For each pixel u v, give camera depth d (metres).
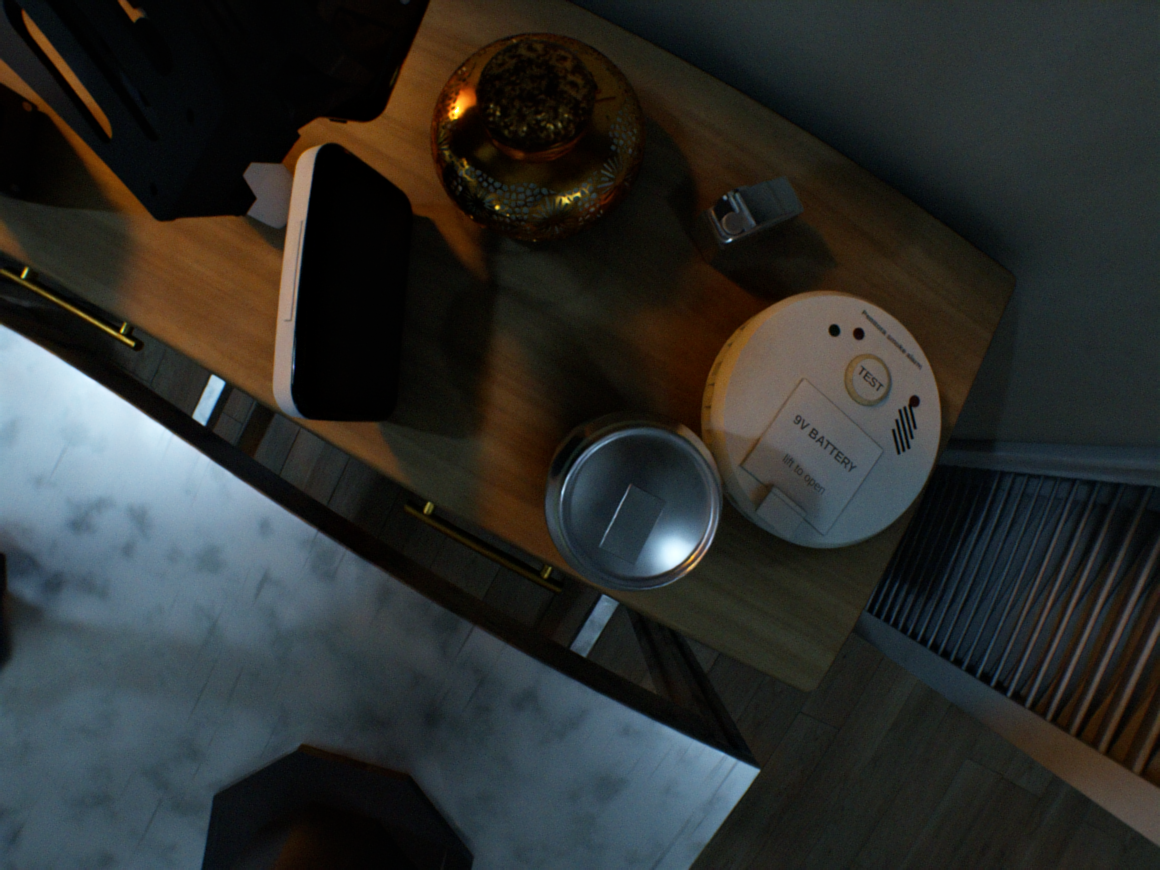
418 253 0.293
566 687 0.359
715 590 0.307
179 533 0.346
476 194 0.250
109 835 0.355
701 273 0.298
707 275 0.298
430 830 0.352
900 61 0.238
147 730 0.352
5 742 0.349
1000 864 1.186
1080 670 0.534
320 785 0.348
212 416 0.949
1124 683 0.454
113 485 0.343
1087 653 0.535
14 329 0.336
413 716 0.357
